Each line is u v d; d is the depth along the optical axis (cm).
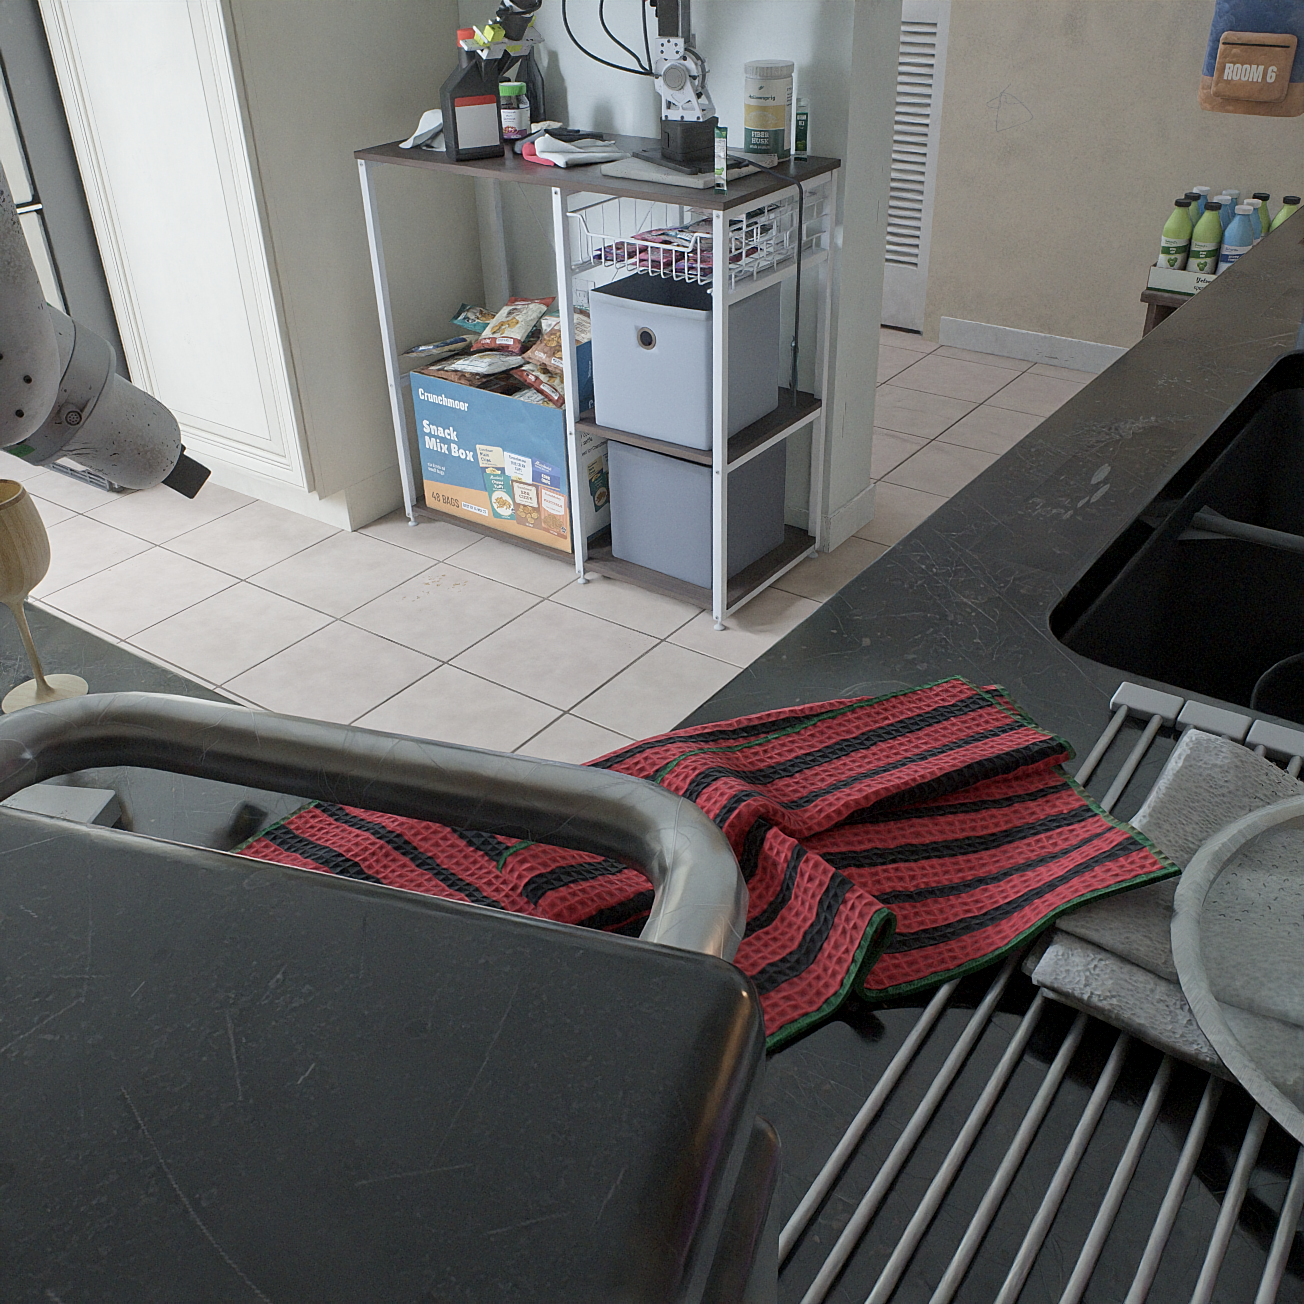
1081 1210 47.6
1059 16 344.5
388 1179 10.8
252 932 13.3
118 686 79.5
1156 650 111.4
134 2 252.6
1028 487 100.5
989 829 65.4
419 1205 10.6
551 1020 12.2
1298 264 149.9
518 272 307.2
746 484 261.3
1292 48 300.7
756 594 269.1
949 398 366.5
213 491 325.2
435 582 281.7
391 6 269.0
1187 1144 49.1
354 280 282.3
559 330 267.5
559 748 228.5
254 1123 11.3
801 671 79.0
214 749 17.7
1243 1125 50.5
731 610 262.3
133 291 296.8
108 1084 11.7
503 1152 11.0
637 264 233.8
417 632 263.8
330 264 275.7
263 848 65.7
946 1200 48.1
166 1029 12.2
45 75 277.6
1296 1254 45.9
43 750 17.8
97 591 282.1
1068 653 80.0
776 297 250.0
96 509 317.9
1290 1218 46.3
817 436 271.6
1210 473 111.9
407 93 279.0
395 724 236.1
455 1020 12.2
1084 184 359.7
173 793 70.2
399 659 255.1
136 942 13.2
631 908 60.0
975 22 357.8
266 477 297.1
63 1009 12.5
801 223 232.2
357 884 14.0
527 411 268.4
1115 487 100.1
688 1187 10.9
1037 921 56.5
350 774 17.1
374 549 295.7
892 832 65.5
